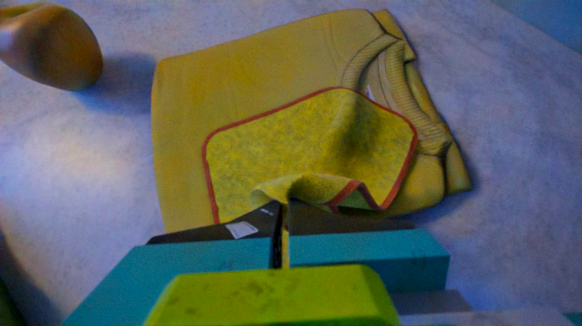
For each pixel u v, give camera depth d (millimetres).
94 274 185
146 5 269
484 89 227
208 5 267
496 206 194
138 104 231
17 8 191
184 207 181
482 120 217
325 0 266
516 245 185
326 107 203
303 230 75
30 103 234
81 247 192
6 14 183
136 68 244
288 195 119
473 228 189
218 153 197
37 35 176
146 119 226
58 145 219
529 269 180
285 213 116
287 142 197
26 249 192
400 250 60
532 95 224
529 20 253
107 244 192
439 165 194
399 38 235
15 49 176
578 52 241
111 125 224
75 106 232
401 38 237
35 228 197
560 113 218
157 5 269
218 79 215
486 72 233
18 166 214
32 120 228
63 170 212
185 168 194
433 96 226
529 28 248
